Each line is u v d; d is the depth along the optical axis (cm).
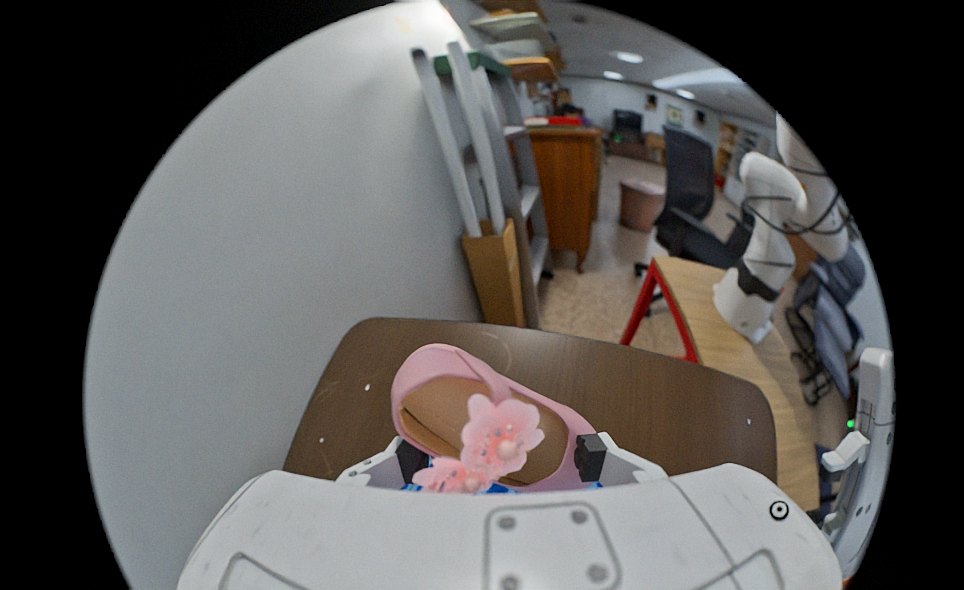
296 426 30.0
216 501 15.6
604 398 20.5
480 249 61.6
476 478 8.5
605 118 236.3
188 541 9.3
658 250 131.4
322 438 24.4
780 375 26.2
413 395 10.8
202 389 14.3
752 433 15.2
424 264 52.8
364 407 25.0
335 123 14.9
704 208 63.9
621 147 270.2
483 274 70.7
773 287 19.9
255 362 21.6
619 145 267.6
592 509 5.3
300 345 28.4
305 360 29.9
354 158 22.8
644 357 21.4
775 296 20.8
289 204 17.9
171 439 9.8
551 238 112.8
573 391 21.4
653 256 46.1
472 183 60.7
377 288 41.0
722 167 163.7
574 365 22.5
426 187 42.7
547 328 115.7
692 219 50.8
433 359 9.0
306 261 24.9
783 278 16.8
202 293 11.6
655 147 234.7
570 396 21.2
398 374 9.1
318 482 6.3
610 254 134.6
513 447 8.0
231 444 18.9
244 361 19.9
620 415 19.6
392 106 20.7
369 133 21.7
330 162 19.5
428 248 52.3
